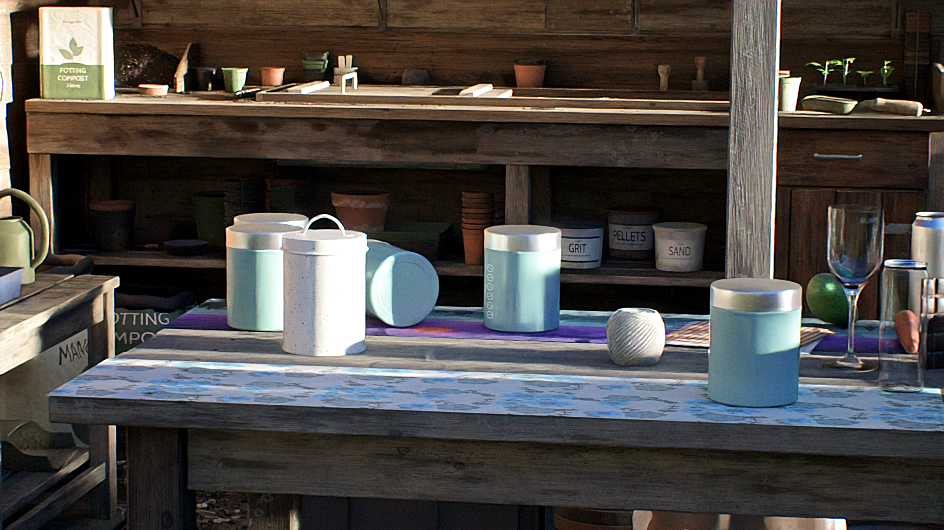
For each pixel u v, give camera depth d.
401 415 2.648
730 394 2.679
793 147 5.692
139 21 6.529
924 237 3.174
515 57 6.356
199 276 6.614
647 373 2.887
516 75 6.295
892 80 6.212
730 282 2.718
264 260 3.149
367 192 6.280
